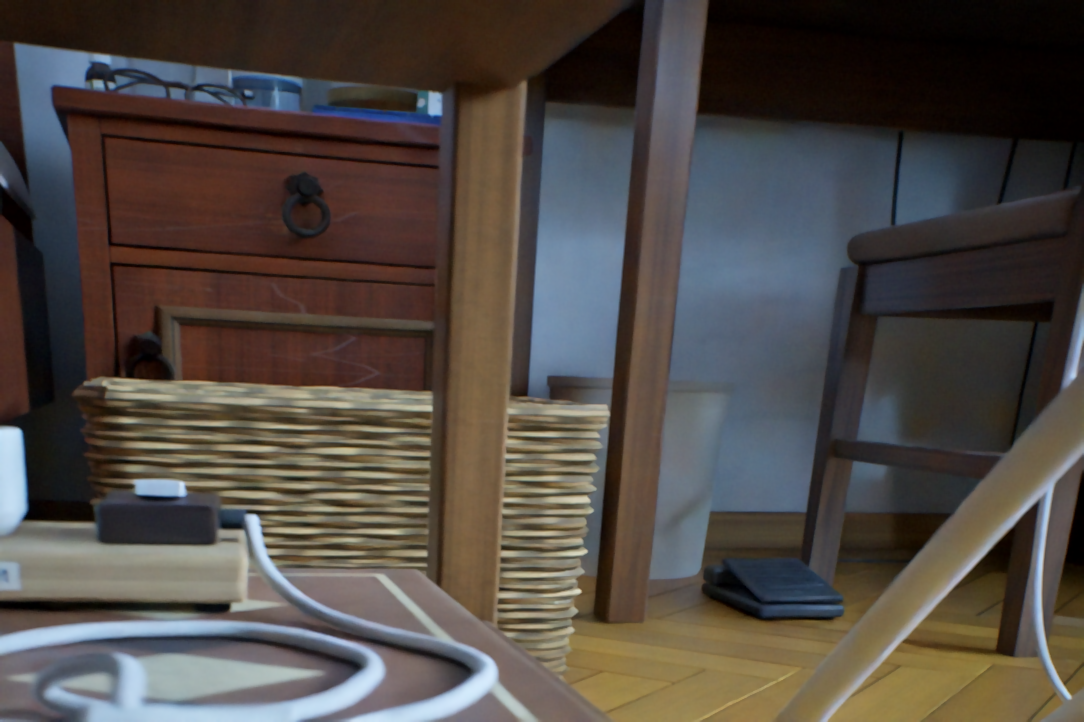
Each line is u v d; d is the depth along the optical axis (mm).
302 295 1183
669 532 1478
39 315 1349
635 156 1108
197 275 1158
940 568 554
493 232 562
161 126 1115
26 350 1193
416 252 1195
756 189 1656
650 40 1072
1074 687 1025
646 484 1176
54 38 509
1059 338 1068
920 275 1266
